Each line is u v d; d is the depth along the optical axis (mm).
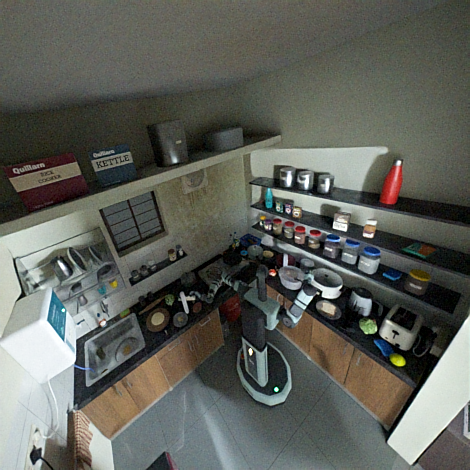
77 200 1118
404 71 1093
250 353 1636
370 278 1443
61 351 1195
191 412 1861
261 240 2652
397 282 1371
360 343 1428
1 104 991
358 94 1294
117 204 1918
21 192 1014
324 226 1647
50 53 602
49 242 1580
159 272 2251
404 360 1245
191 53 864
